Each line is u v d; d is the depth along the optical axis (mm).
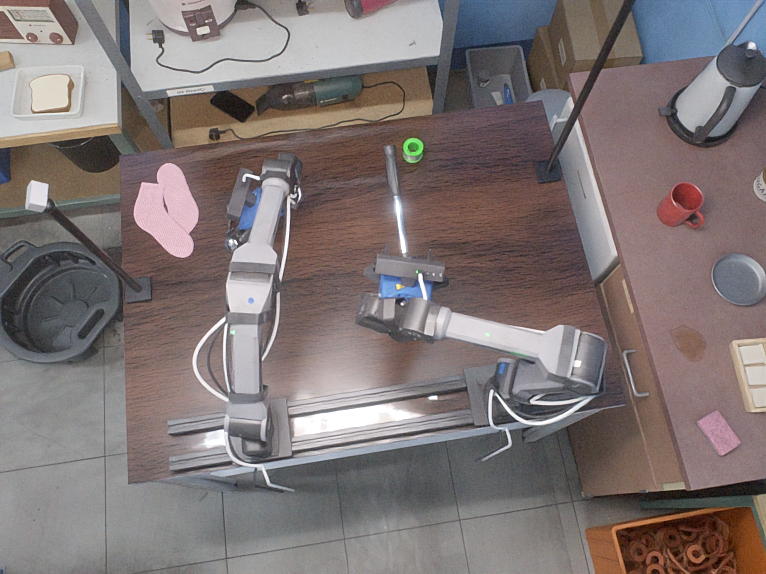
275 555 2174
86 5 1455
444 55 1807
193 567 2160
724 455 1415
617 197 1620
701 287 1543
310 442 1386
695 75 1743
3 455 2273
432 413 1433
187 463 1364
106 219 2575
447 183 1622
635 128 1686
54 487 2239
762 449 1420
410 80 2219
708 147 1670
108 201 2426
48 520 2204
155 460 1395
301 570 2159
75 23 1804
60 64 1784
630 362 1640
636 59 2332
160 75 1775
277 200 1264
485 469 2271
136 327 1492
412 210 1596
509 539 2197
